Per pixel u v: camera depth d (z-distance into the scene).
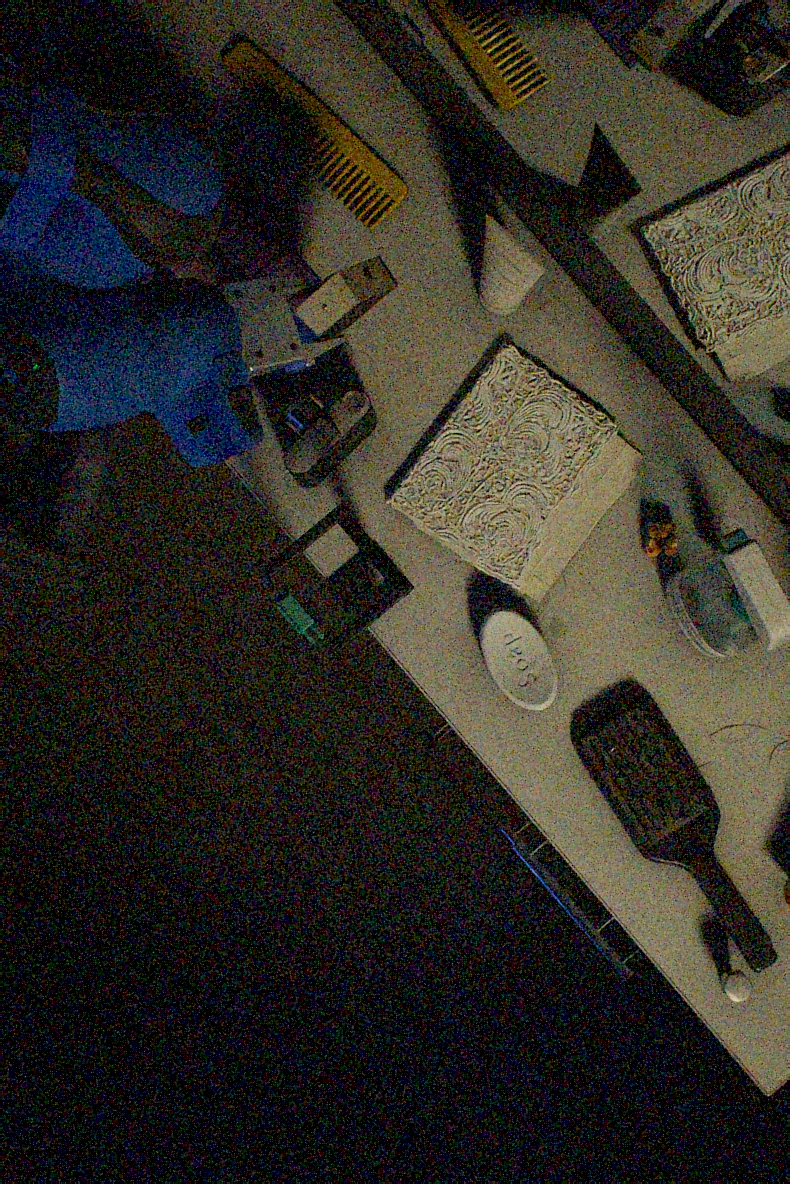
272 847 2.164
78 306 0.979
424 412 1.324
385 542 1.319
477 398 1.315
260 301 1.139
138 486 2.180
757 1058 1.307
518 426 1.312
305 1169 2.148
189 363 1.039
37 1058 2.150
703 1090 2.158
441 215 1.330
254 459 1.321
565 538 1.317
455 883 2.165
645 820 1.294
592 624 1.319
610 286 1.257
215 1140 2.148
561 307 1.329
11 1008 2.152
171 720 2.169
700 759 1.316
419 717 2.173
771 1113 2.158
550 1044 2.158
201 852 2.162
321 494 1.320
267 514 2.181
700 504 1.324
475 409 1.314
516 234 1.330
